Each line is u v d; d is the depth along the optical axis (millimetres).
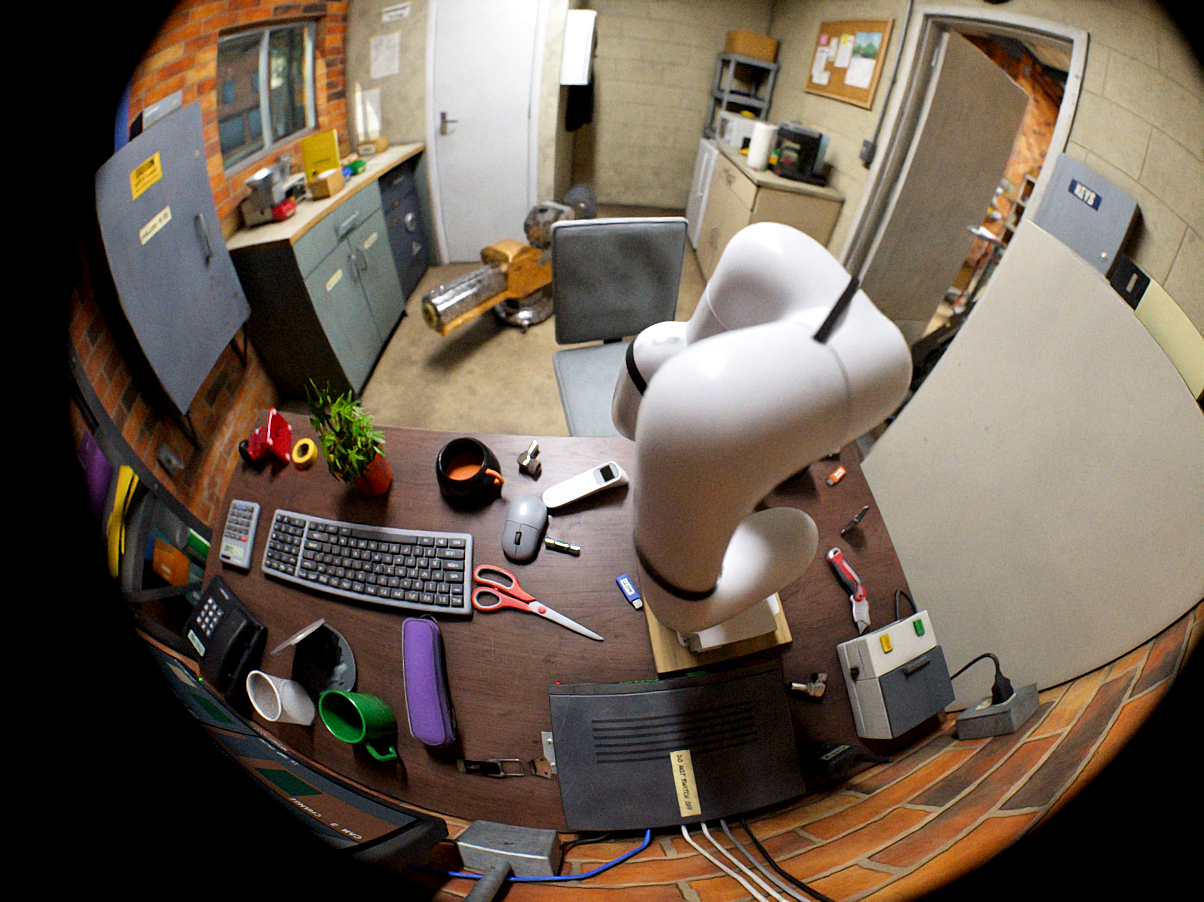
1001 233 4108
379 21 1131
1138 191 346
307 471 477
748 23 2418
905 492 624
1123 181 392
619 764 249
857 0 1338
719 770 250
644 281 1217
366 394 1449
